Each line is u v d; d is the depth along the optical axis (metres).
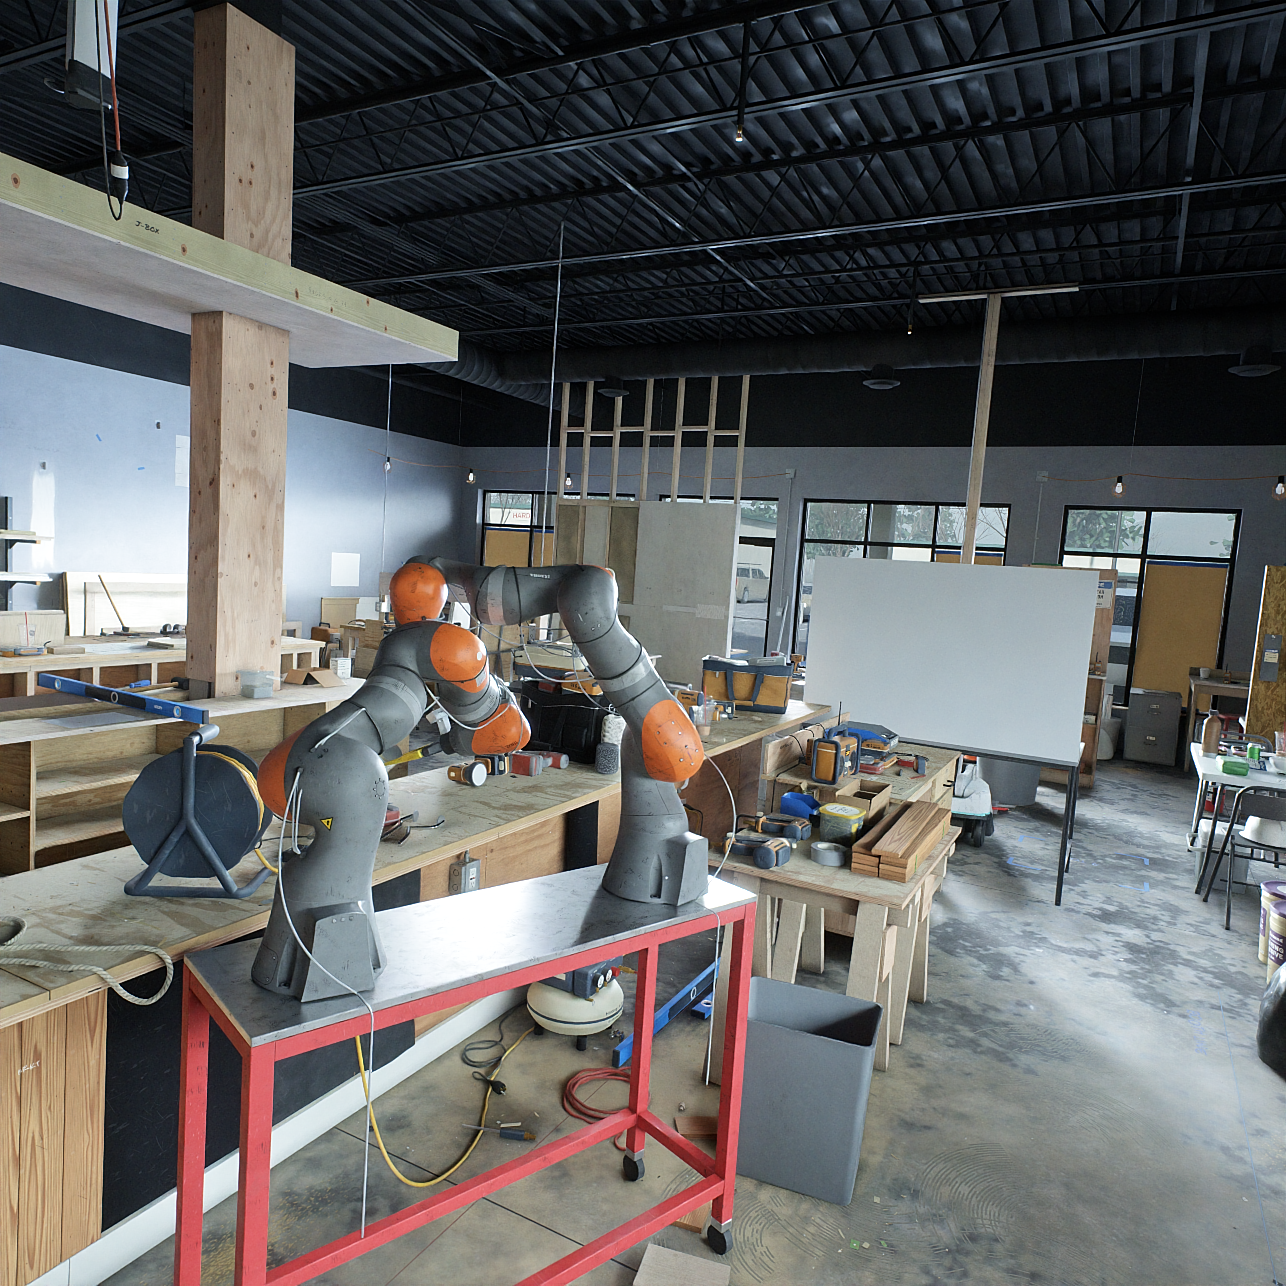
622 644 2.101
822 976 4.035
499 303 8.961
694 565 10.438
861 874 3.079
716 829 5.277
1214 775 5.360
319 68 5.681
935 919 4.803
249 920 1.945
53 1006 1.607
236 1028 1.554
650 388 10.631
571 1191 2.574
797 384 11.919
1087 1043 3.610
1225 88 5.205
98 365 9.483
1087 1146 2.949
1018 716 5.162
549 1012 3.270
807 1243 2.439
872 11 4.758
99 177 7.726
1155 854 6.290
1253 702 7.451
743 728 4.607
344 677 5.250
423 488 13.840
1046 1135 2.991
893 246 7.955
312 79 5.825
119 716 3.810
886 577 5.464
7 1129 1.950
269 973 1.665
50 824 3.683
